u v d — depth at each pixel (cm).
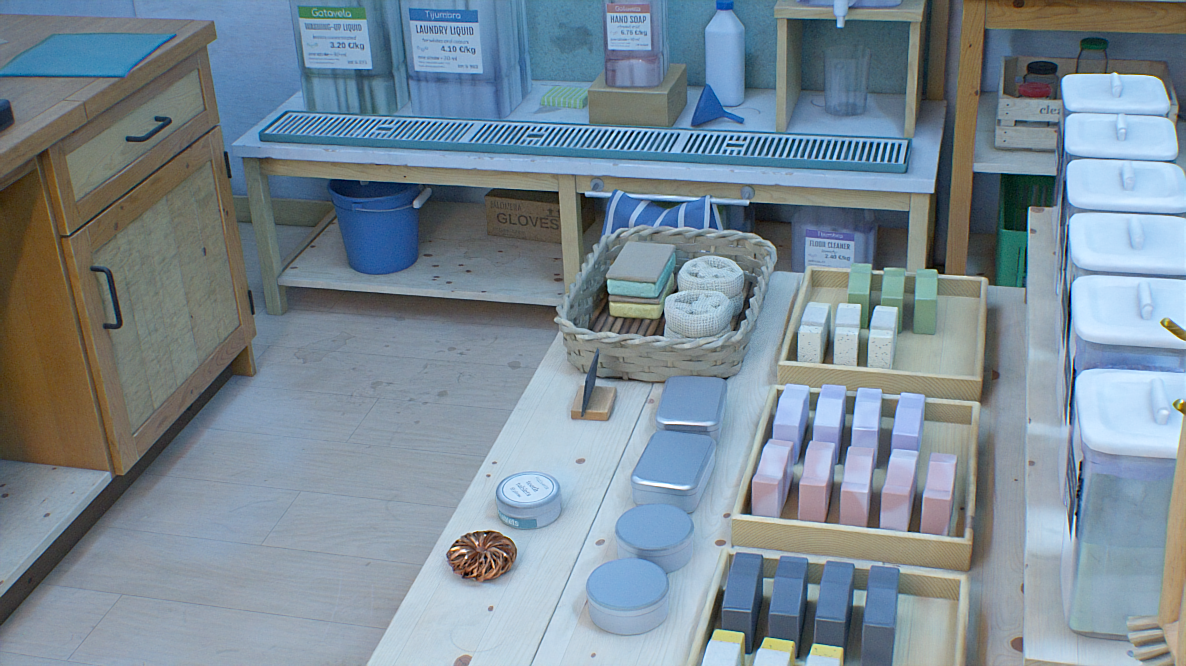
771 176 324.1
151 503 304.7
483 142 346.4
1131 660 115.8
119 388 290.9
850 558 149.3
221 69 409.6
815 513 151.8
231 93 412.3
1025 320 191.5
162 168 300.1
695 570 148.8
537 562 151.2
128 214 289.2
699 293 188.8
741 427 172.0
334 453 318.3
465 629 142.4
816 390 171.6
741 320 193.6
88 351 282.4
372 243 365.1
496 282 363.6
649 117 346.2
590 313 195.9
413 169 348.3
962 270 331.9
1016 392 176.0
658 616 140.9
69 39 300.6
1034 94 322.4
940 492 148.2
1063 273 160.5
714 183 331.2
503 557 148.6
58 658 263.0
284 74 405.5
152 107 295.7
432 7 383.2
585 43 377.4
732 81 357.7
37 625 271.5
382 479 308.6
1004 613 140.8
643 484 156.6
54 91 273.3
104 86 274.5
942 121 345.9
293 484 308.5
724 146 333.4
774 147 331.6
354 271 372.8
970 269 359.0
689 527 149.6
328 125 357.8
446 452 316.6
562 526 156.5
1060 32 349.7
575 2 373.1
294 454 318.7
